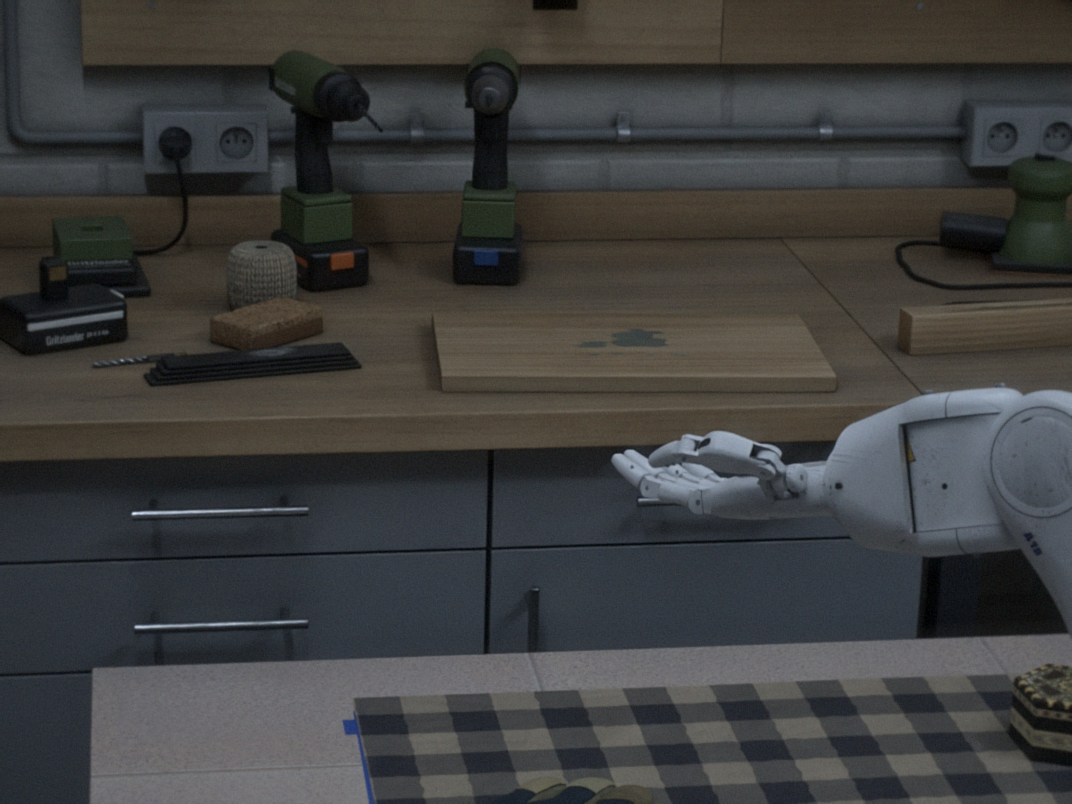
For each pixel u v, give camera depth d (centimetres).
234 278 288.8
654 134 322.3
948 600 280.8
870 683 250.9
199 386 267.2
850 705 246.1
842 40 320.1
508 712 242.5
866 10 319.4
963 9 321.2
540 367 270.4
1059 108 326.5
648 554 274.0
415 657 253.8
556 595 273.9
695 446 169.0
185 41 308.0
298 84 296.8
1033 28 323.3
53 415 257.4
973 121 325.7
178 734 236.5
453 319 285.5
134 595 266.8
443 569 271.0
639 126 323.8
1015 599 352.2
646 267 314.3
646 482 176.0
